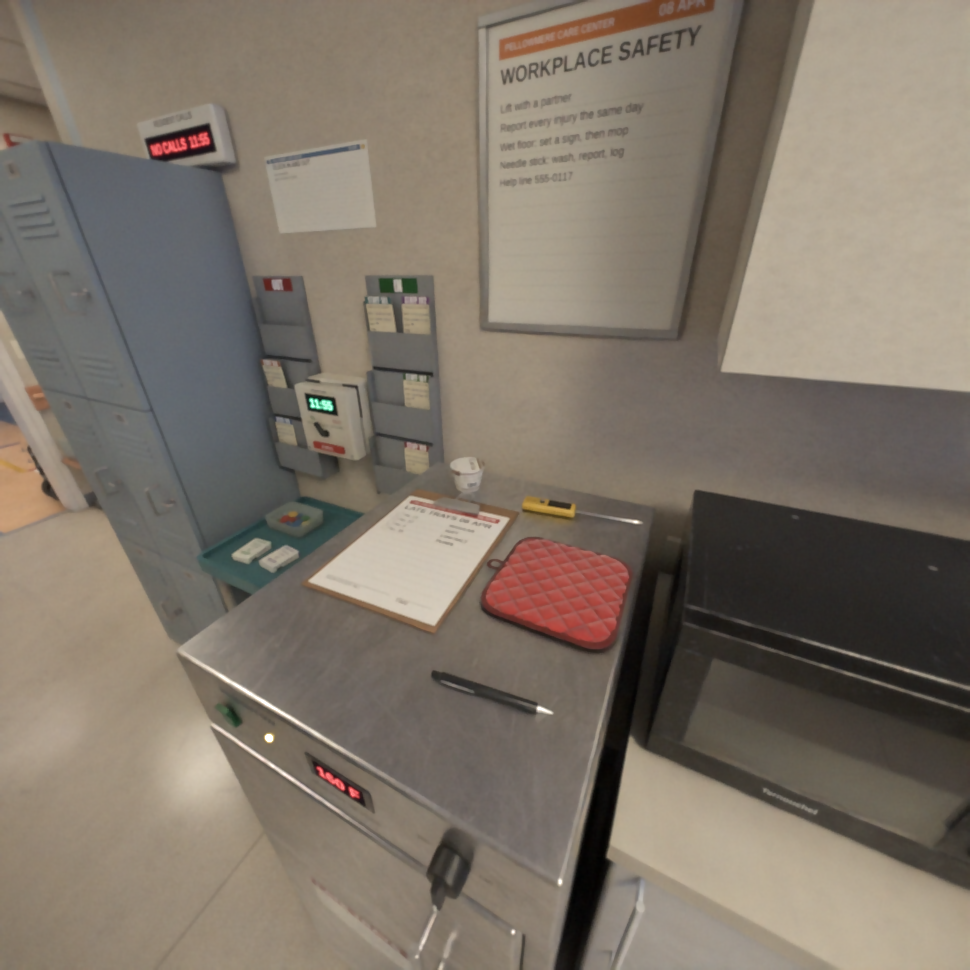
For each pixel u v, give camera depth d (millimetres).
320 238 1095
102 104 1240
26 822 1341
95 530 2849
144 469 1251
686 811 583
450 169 878
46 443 2852
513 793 368
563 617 536
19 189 932
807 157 422
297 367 1295
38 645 1977
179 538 1345
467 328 1014
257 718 473
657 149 710
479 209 886
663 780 618
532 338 952
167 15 1023
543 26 709
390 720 429
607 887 653
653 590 1089
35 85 2274
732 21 607
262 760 532
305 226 1098
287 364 1310
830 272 451
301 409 1227
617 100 707
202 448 1254
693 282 771
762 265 473
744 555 631
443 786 374
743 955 563
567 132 756
